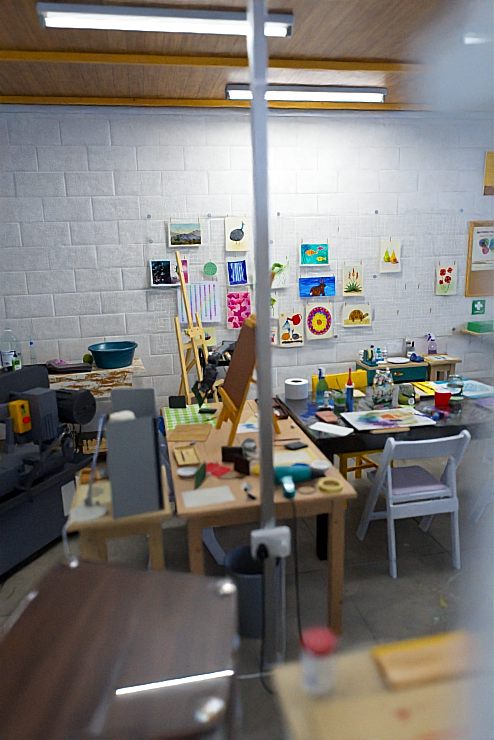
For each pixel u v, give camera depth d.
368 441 2.975
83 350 4.834
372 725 1.004
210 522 2.246
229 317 4.993
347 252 5.097
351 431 2.953
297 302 5.114
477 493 3.839
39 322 4.707
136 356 4.938
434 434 3.046
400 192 5.062
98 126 4.443
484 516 0.242
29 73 3.531
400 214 5.112
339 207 4.982
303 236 4.978
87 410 3.235
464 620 2.572
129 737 1.004
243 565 2.656
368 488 3.965
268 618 2.286
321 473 2.401
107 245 4.672
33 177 4.437
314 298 5.136
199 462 2.609
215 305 4.939
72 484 3.369
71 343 4.799
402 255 5.207
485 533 0.236
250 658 2.375
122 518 2.121
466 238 5.297
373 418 3.101
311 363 5.286
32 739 1.006
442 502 2.928
